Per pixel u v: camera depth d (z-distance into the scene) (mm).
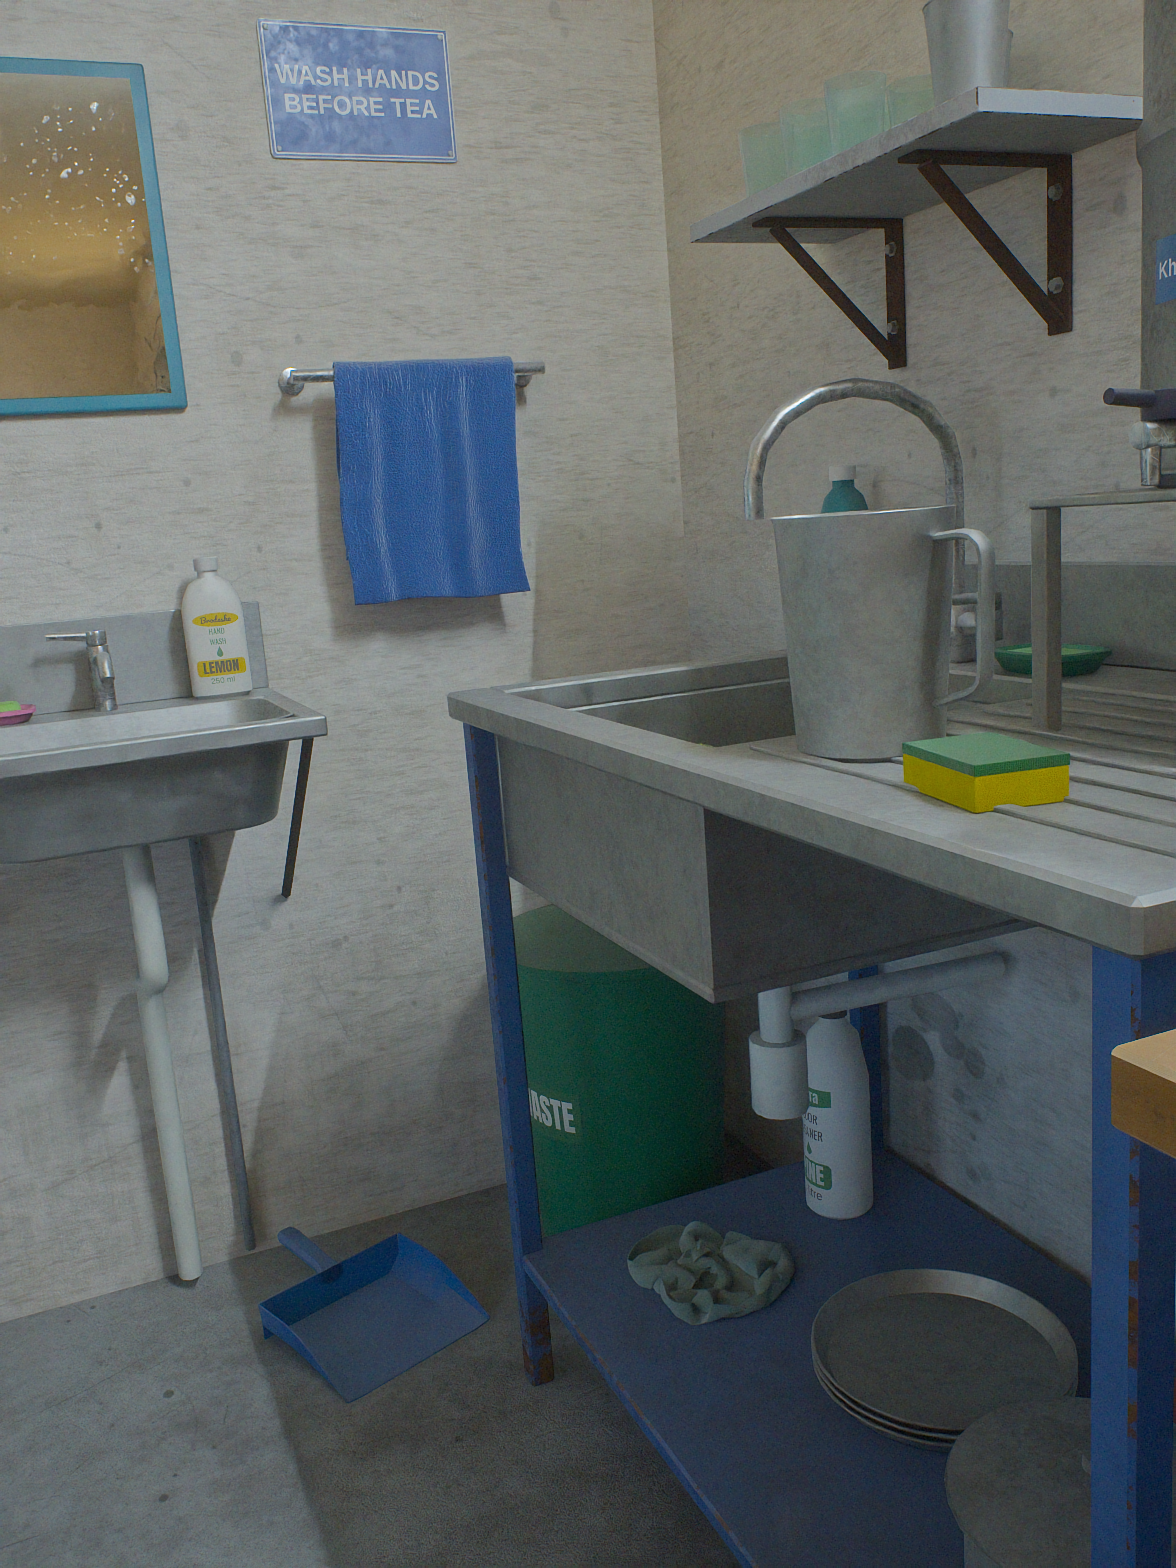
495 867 1501
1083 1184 1459
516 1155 1570
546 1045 1780
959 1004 1615
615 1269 1550
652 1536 1381
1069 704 1095
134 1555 1411
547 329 1945
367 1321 1792
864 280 1575
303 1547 1404
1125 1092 527
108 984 1845
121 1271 1916
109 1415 1643
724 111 1797
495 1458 1514
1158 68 853
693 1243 1557
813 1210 1632
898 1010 1736
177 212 1726
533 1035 1794
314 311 1812
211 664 1758
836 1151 1593
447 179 1854
